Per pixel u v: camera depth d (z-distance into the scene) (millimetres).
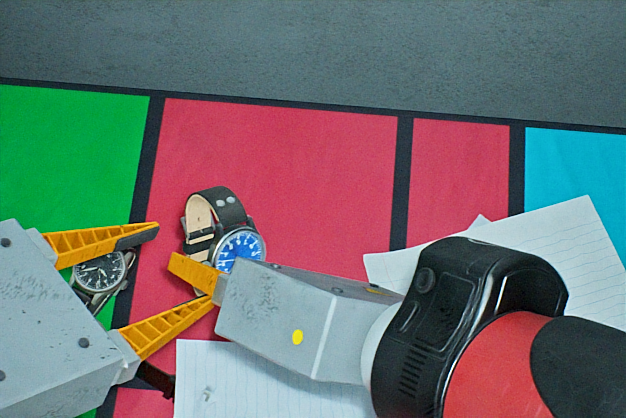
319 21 1404
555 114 1509
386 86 1502
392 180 1084
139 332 701
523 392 539
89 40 1495
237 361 991
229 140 1102
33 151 1096
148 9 1425
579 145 1101
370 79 1493
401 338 605
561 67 1423
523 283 594
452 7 1351
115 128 1107
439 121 1111
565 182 1084
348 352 635
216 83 1544
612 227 1065
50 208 1071
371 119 1112
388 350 608
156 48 1492
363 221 1066
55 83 1128
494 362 560
